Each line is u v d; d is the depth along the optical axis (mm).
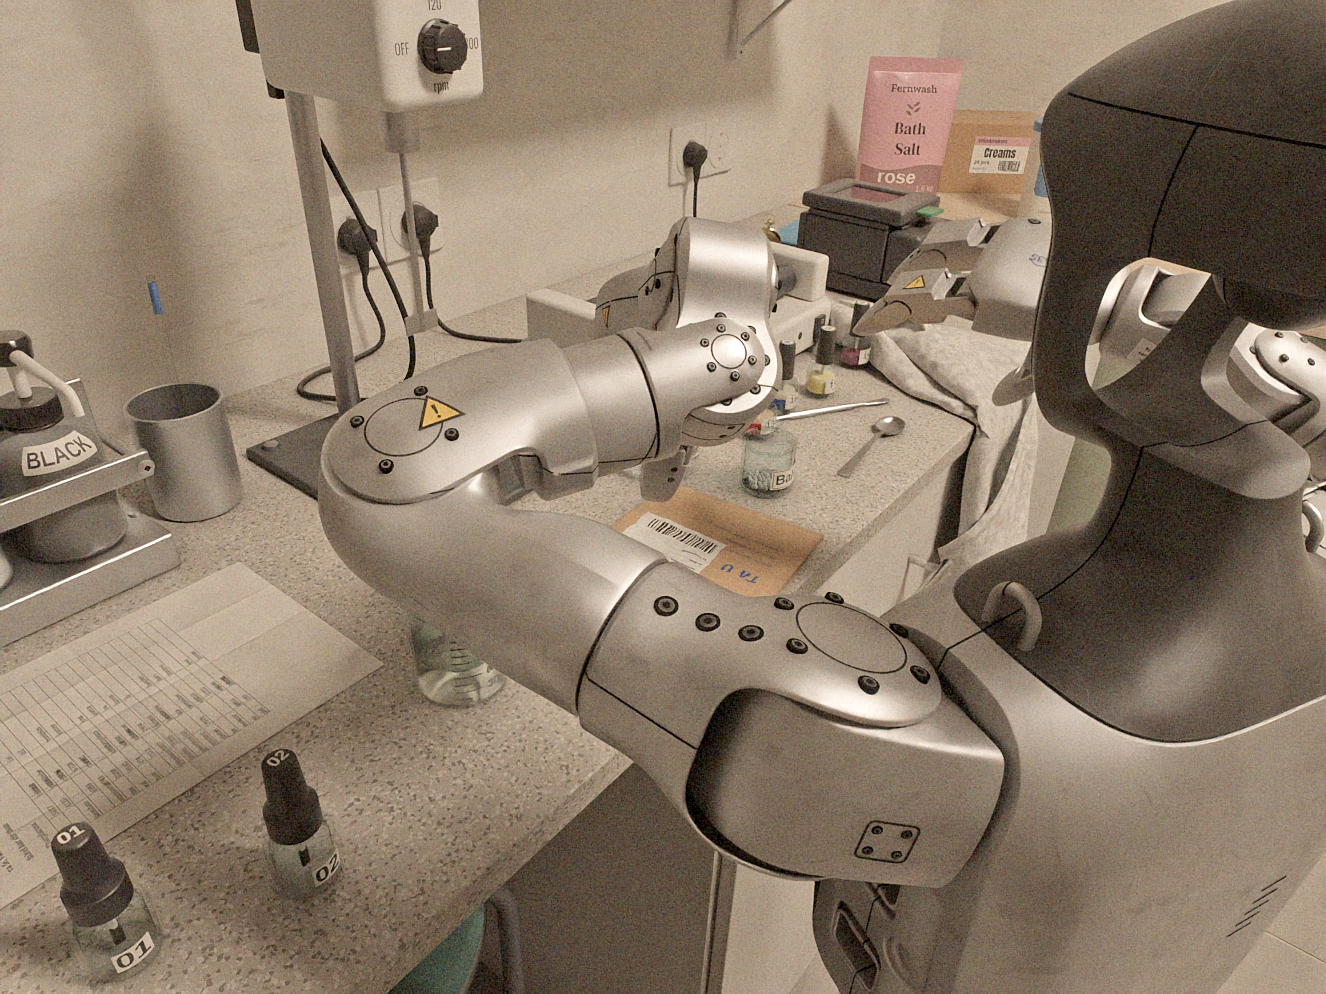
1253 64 228
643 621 296
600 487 815
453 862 486
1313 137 214
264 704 577
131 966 422
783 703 275
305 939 447
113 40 762
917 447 901
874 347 1051
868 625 307
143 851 485
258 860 483
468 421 352
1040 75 1899
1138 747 277
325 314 814
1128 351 532
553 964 1203
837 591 818
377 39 582
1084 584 310
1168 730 278
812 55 1612
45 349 803
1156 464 293
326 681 596
